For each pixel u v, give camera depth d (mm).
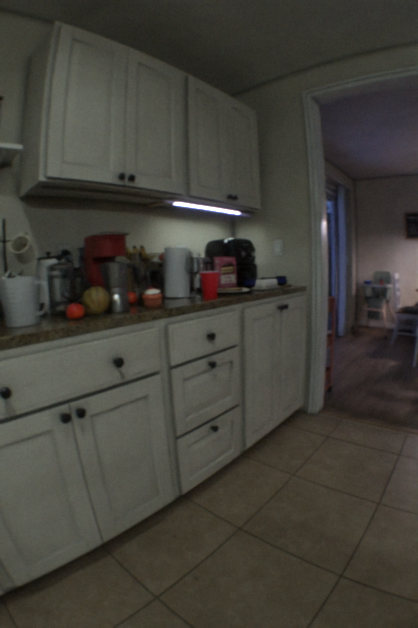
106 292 1025
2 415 689
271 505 1270
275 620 701
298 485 1394
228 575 901
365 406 2173
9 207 1195
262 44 1520
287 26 1331
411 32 1188
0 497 673
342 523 1104
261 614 729
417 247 4219
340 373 2904
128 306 1098
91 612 708
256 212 2234
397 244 4419
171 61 1685
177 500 1325
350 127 2701
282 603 765
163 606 765
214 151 1695
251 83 2003
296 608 738
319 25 1292
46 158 1018
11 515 691
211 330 1290
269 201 2150
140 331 1032
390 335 4248
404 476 1334
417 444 1589
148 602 777
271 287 1749
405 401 2169
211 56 1652
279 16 1249
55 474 807
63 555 804
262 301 1603
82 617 681
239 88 2080
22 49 1063
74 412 853
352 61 1560
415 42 1268
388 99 2042
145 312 1058
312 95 1782
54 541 785
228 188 1811
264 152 2109
